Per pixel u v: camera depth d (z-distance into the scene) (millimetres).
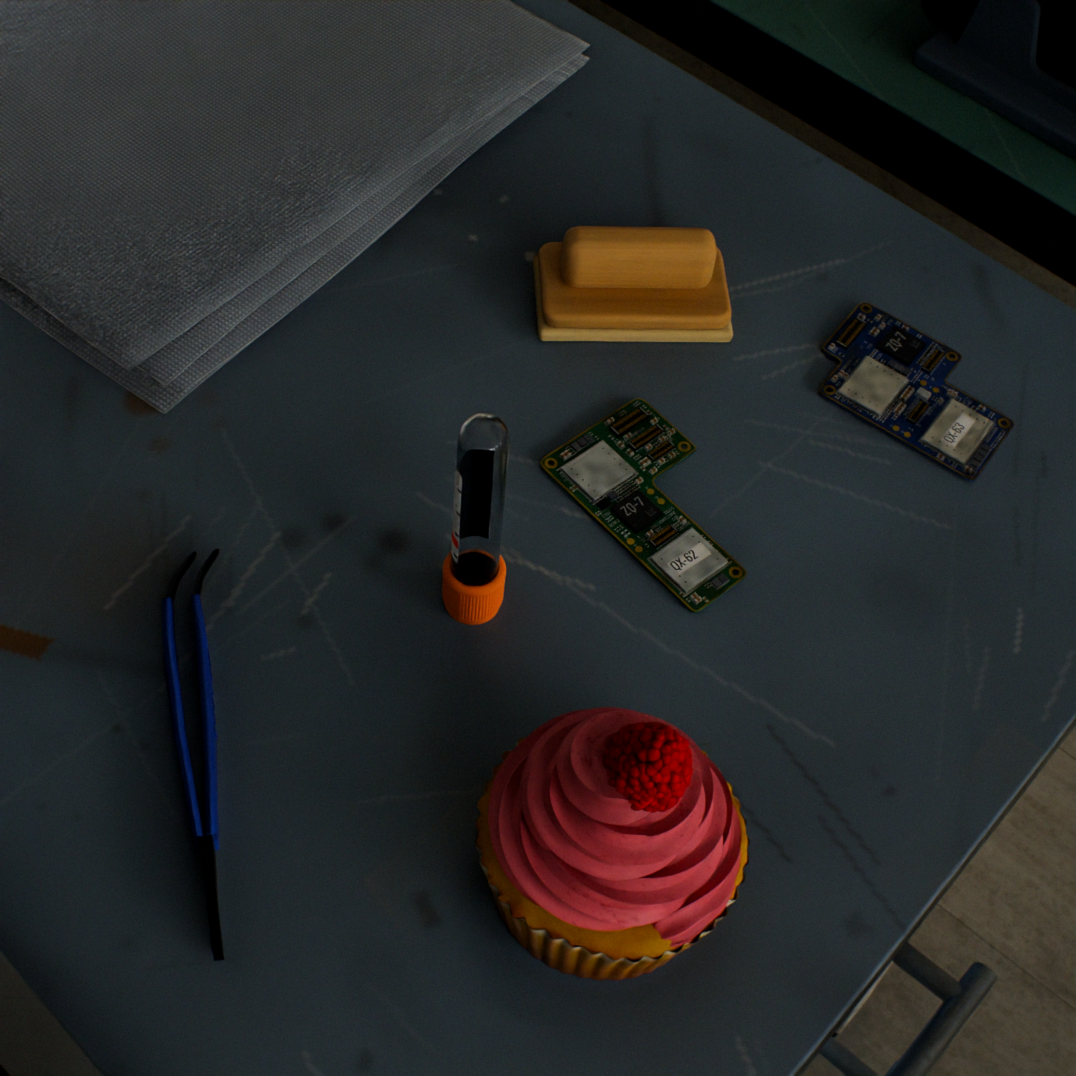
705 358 532
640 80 608
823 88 627
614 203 570
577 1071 399
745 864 406
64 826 427
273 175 557
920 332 542
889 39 632
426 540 485
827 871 433
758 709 460
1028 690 468
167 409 506
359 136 570
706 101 604
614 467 501
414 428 509
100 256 532
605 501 494
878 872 433
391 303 537
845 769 450
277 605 470
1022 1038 1190
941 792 448
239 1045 397
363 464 500
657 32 669
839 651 472
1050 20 590
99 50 590
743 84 654
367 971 410
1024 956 1227
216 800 429
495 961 414
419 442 506
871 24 636
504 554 484
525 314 538
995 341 544
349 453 502
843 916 426
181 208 546
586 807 372
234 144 566
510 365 525
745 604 479
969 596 485
